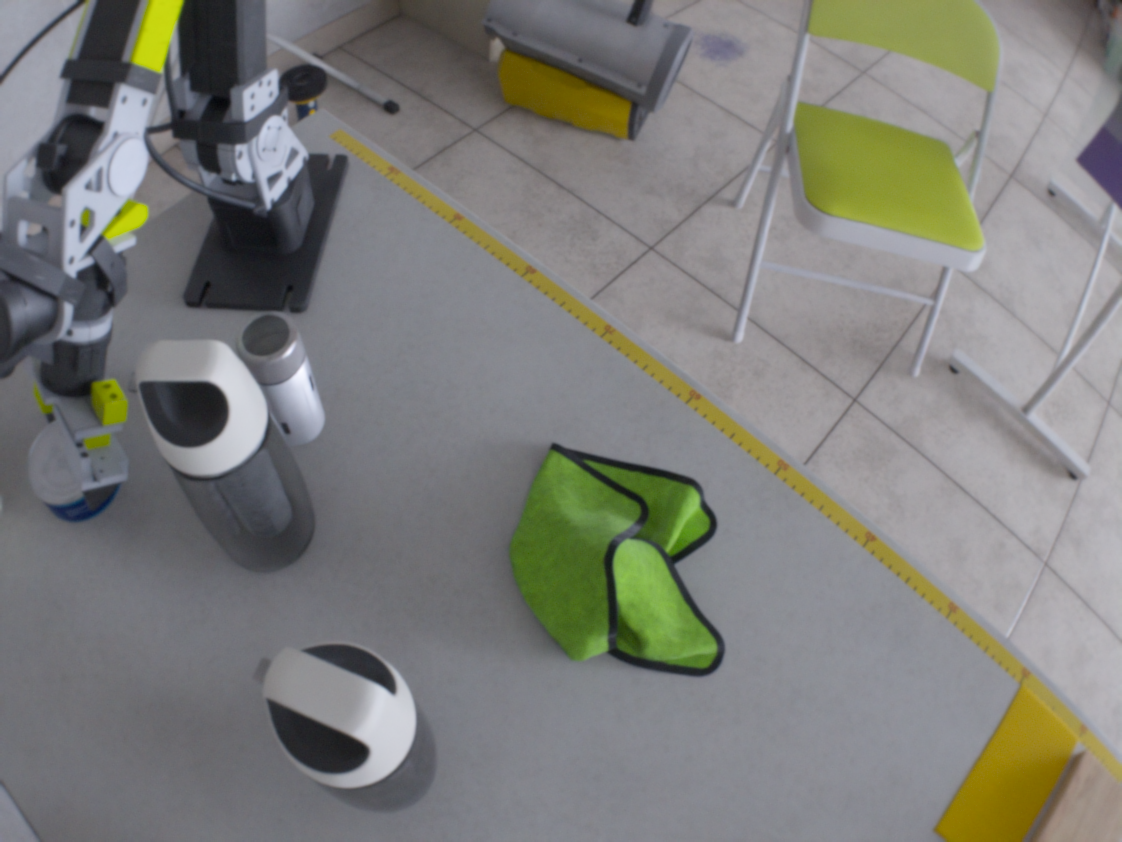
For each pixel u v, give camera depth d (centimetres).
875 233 137.5
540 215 192.5
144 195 192.7
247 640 61.6
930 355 178.8
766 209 159.3
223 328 75.9
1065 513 160.0
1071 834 52.0
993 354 180.5
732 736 59.8
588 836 55.7
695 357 174.6
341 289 78.7
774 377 173.2
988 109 139.4
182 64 61.5
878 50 242.2
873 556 67.5
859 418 169.3
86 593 62.3
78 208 47.7
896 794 57.3
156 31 48.0
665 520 66.9
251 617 62.6
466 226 83.2
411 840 55.0
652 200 196.9
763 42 236.5
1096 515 160.0
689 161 204.9
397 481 69.1
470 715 59.9
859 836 55.6
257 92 63.6
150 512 66.4
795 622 64.4
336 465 69.5
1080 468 160.5
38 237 51.2
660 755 58.9
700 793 57.5
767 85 224.6
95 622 61.2
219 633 61.7
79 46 47.7
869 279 188.9
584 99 197.7
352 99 211.9
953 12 128.5
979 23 128.4
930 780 57.7
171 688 59.2
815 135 148.1
